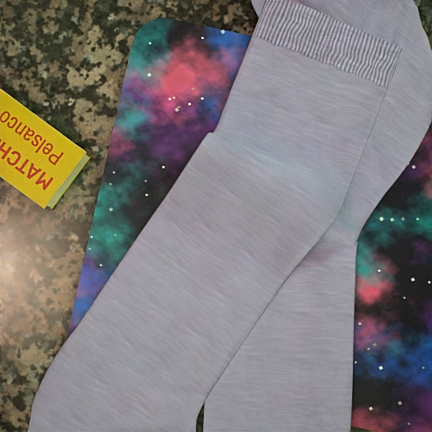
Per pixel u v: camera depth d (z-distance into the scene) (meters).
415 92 0.375
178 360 0.369
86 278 0.373
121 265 0.372
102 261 0.373
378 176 0.374
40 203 0.361
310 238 0.355
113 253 0.373
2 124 0.362
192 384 0.368
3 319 0.375
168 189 0.375
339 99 0.373
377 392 0.372
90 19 0.381
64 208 0.377
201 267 0.370
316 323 0.371
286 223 0.359
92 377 0.369
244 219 0.367
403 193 0.376
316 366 0.370
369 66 0.373
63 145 0.362
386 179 0.374
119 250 0.374
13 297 0.375
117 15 0.381
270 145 0.371
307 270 0.371
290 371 0.370
